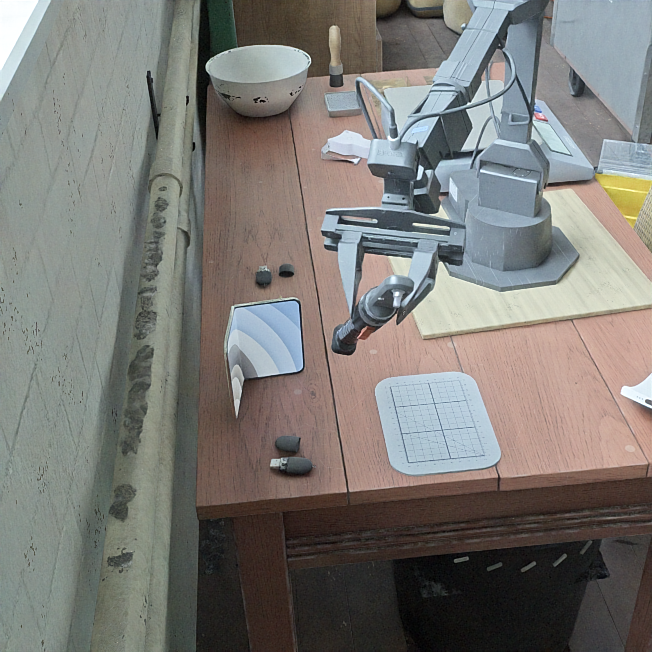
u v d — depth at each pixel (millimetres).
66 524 859
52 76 969
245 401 1188
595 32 3356
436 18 4782
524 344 1259
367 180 1676
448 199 1567
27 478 745
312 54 3075
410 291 841
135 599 835
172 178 1520
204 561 1945
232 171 1731
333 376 1221
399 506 1138
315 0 2974
